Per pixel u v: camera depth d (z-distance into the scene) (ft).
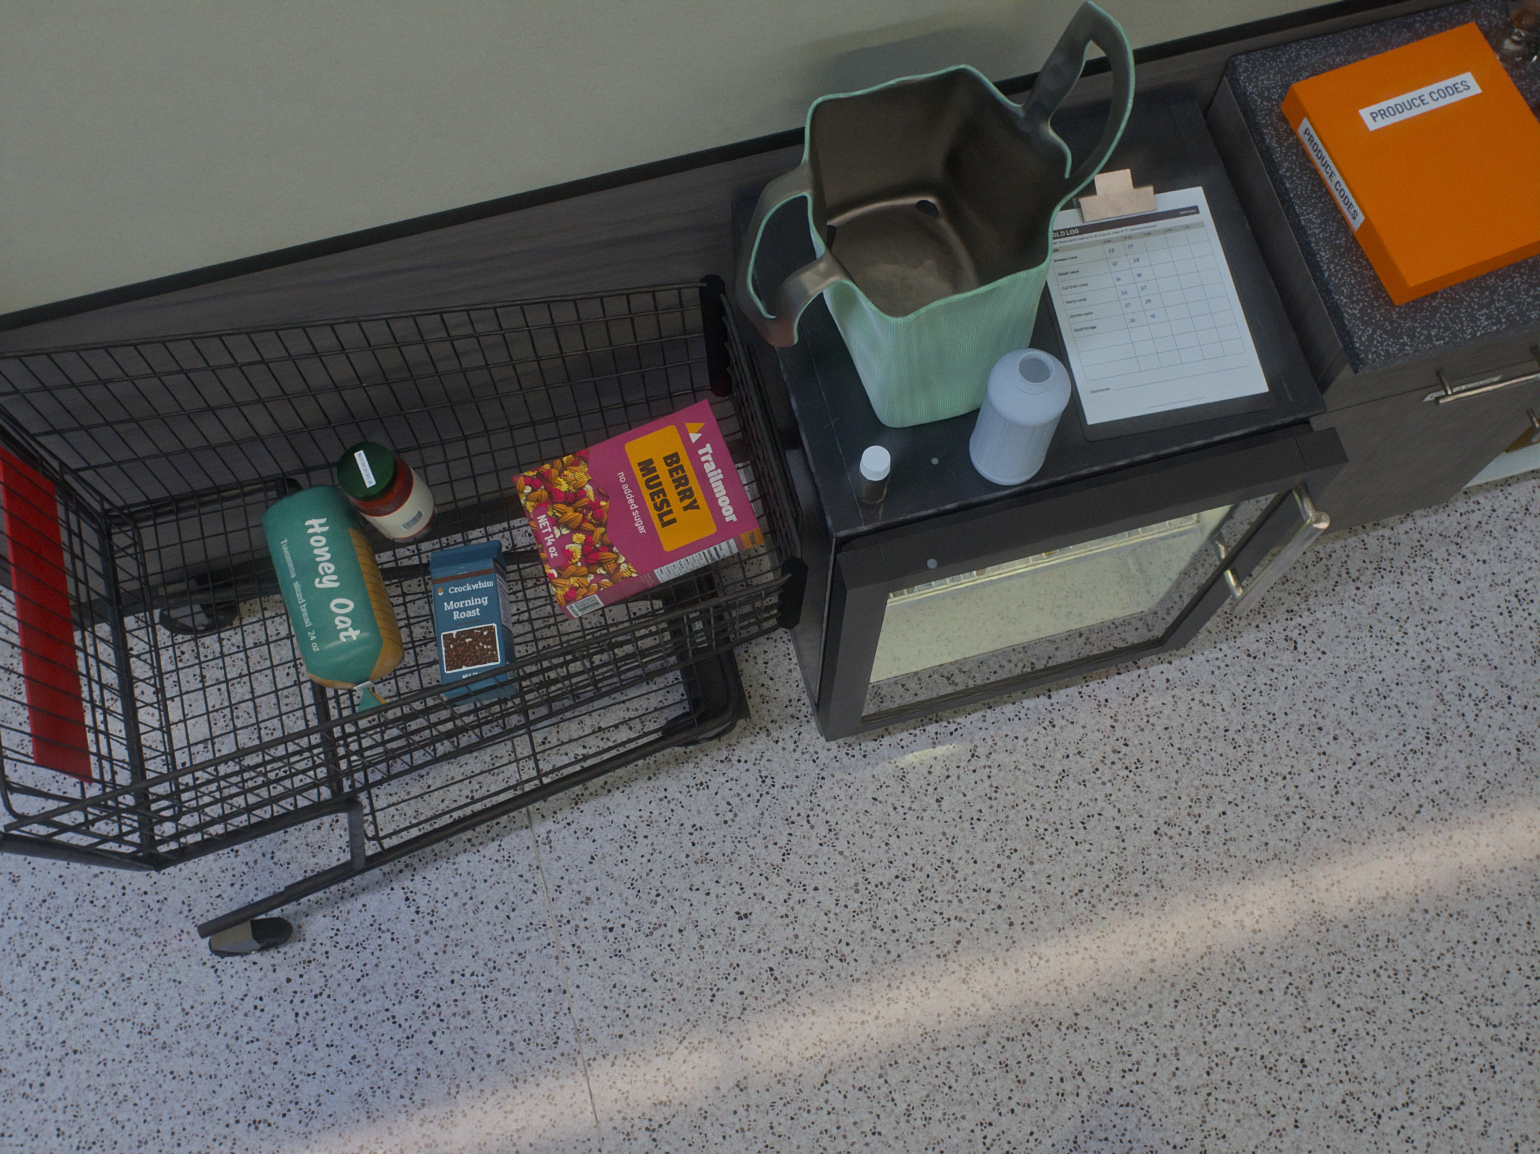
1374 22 6.512
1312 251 6.154
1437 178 6.065
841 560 5.817
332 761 5.881
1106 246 6.200
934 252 6.188
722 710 7.981
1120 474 5.963
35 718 5.545
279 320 6.419
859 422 5.984
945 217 6.260
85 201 5.424
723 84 5.759
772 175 6.386
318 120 5.353
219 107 5.164
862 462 5.626
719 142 6.092
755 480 6.697
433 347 6.946
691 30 5.431
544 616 8.063
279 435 6.636
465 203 6.023
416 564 8.245
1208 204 6.269
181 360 6.503
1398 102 6.177
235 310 6.268
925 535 5.846
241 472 7.564
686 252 6.765
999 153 5.713
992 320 5.462
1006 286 5.255
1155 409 5.971
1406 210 6.021
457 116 5.528
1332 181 6.167
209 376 6.677
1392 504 8.312
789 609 6.157
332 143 5.485
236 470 7.531
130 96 5.007
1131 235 6.215
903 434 5.966
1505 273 6.096
